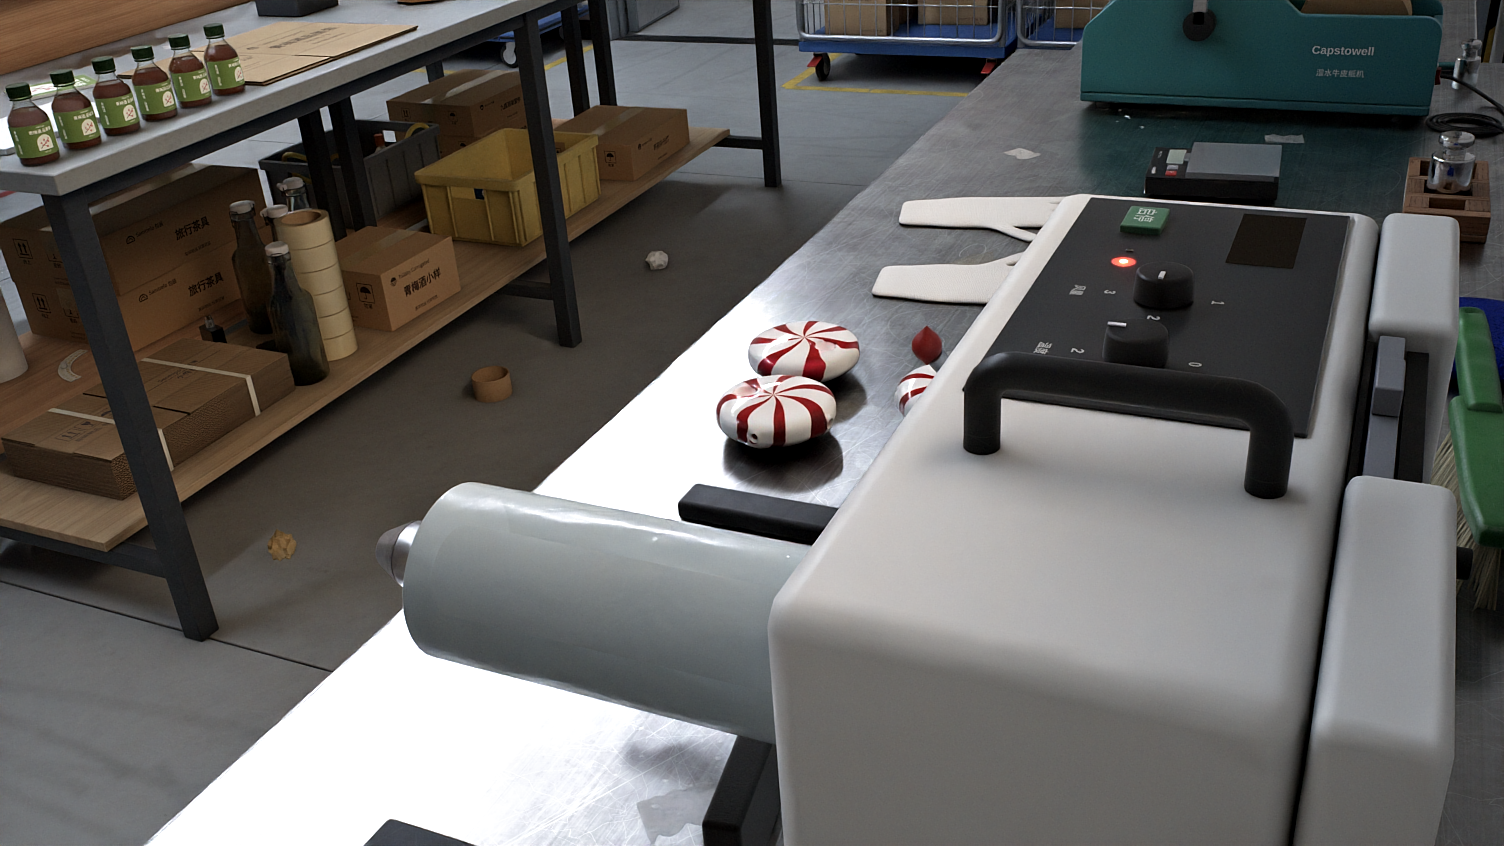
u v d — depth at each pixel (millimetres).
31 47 2432
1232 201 1389
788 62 5427
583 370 3021
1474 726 692
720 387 1096
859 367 1110
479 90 3962
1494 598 770
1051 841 422
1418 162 1376
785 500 908
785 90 5045
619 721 743
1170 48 1648
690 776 701
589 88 5285
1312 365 542
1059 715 398
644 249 3669
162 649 2201
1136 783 398
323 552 2427
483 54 5961
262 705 2055
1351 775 366
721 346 1166
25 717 2071
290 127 5085
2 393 2747
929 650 411
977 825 432
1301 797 381
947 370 569
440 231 3365
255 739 1986
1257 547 437
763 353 1079
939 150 1612
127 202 2958
